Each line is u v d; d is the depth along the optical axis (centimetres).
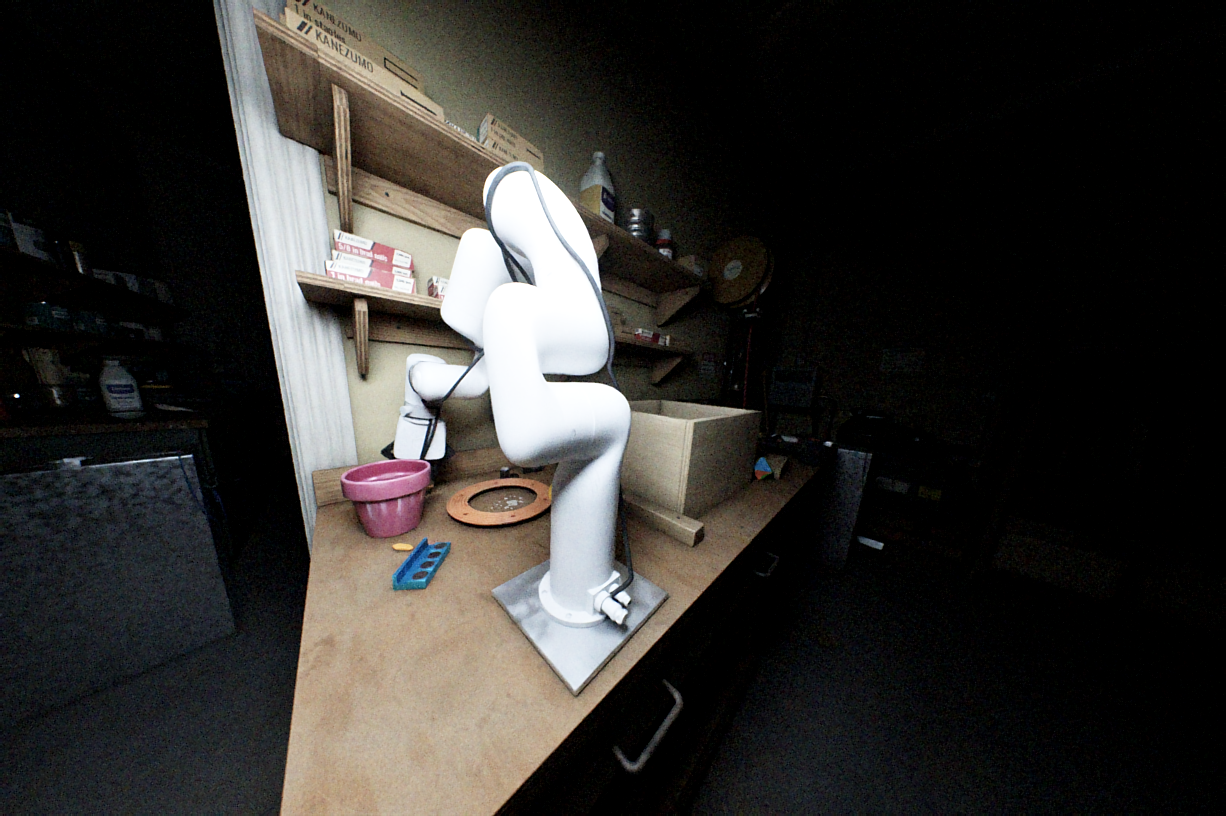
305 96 44.8
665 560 51.4
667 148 127.9
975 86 178.0
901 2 141.5
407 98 48.4
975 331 205.1
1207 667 130.2
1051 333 175.7
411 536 54.6
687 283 121.5
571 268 32.6
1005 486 171.4
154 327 215.3
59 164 177.6
